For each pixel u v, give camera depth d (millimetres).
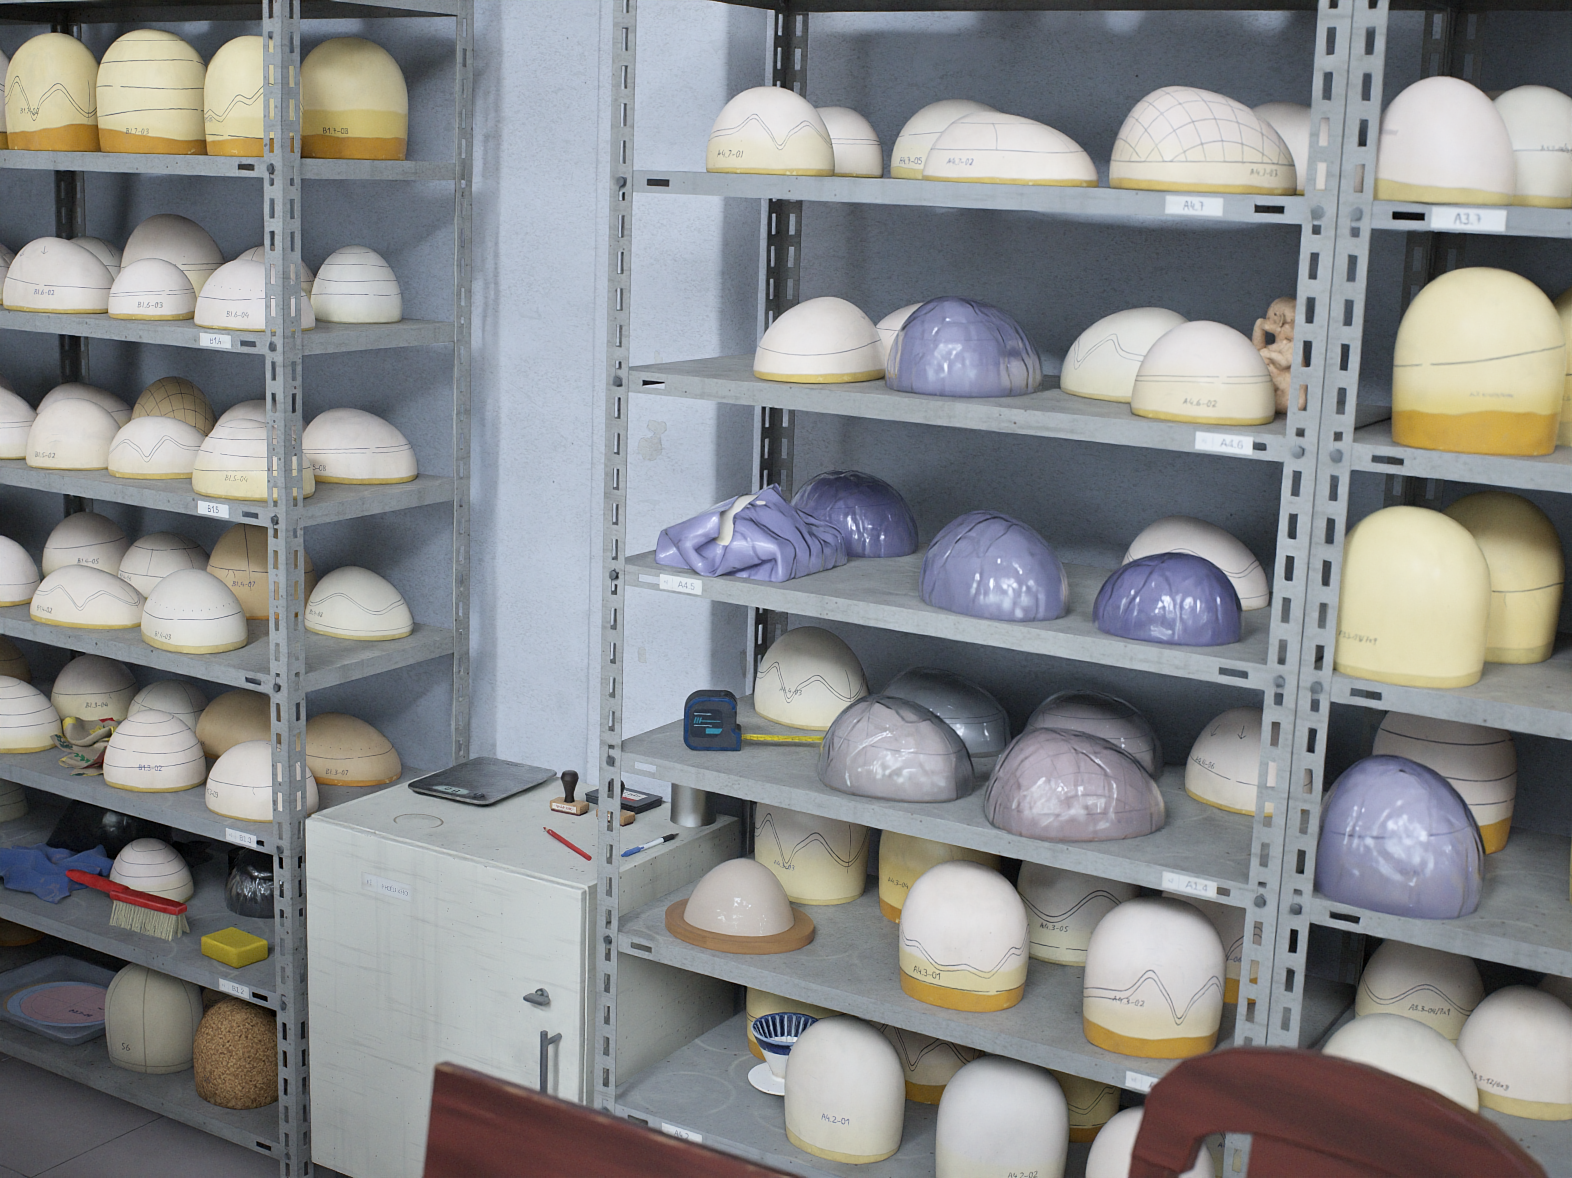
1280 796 2460
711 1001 3415
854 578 2880
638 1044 3242
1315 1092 1724
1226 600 2545
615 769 2983
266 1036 3619
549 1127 1865
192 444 3546
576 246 3564
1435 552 2344
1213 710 3081
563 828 3328
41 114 3462
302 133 3313
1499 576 2477
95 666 4026
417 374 3796
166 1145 3646
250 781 3456
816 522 2980
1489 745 2615
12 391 4137
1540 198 2346
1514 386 2271
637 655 3477
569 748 3741
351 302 3484
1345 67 2290
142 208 4111
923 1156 2951
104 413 3629
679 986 3323
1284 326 2602
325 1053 3396
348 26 3759
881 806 2762
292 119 3252
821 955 2964
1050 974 2922
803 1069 2938
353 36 3757
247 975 3509
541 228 3598
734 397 2784
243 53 3206
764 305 3214
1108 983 2649
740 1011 3628
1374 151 2288
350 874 3302
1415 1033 2484
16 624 3650
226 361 4050
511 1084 1899
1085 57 3031
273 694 3329
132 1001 3716
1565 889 2518
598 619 3509
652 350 3368
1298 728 2436
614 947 3035
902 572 2935
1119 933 2652
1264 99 2901
